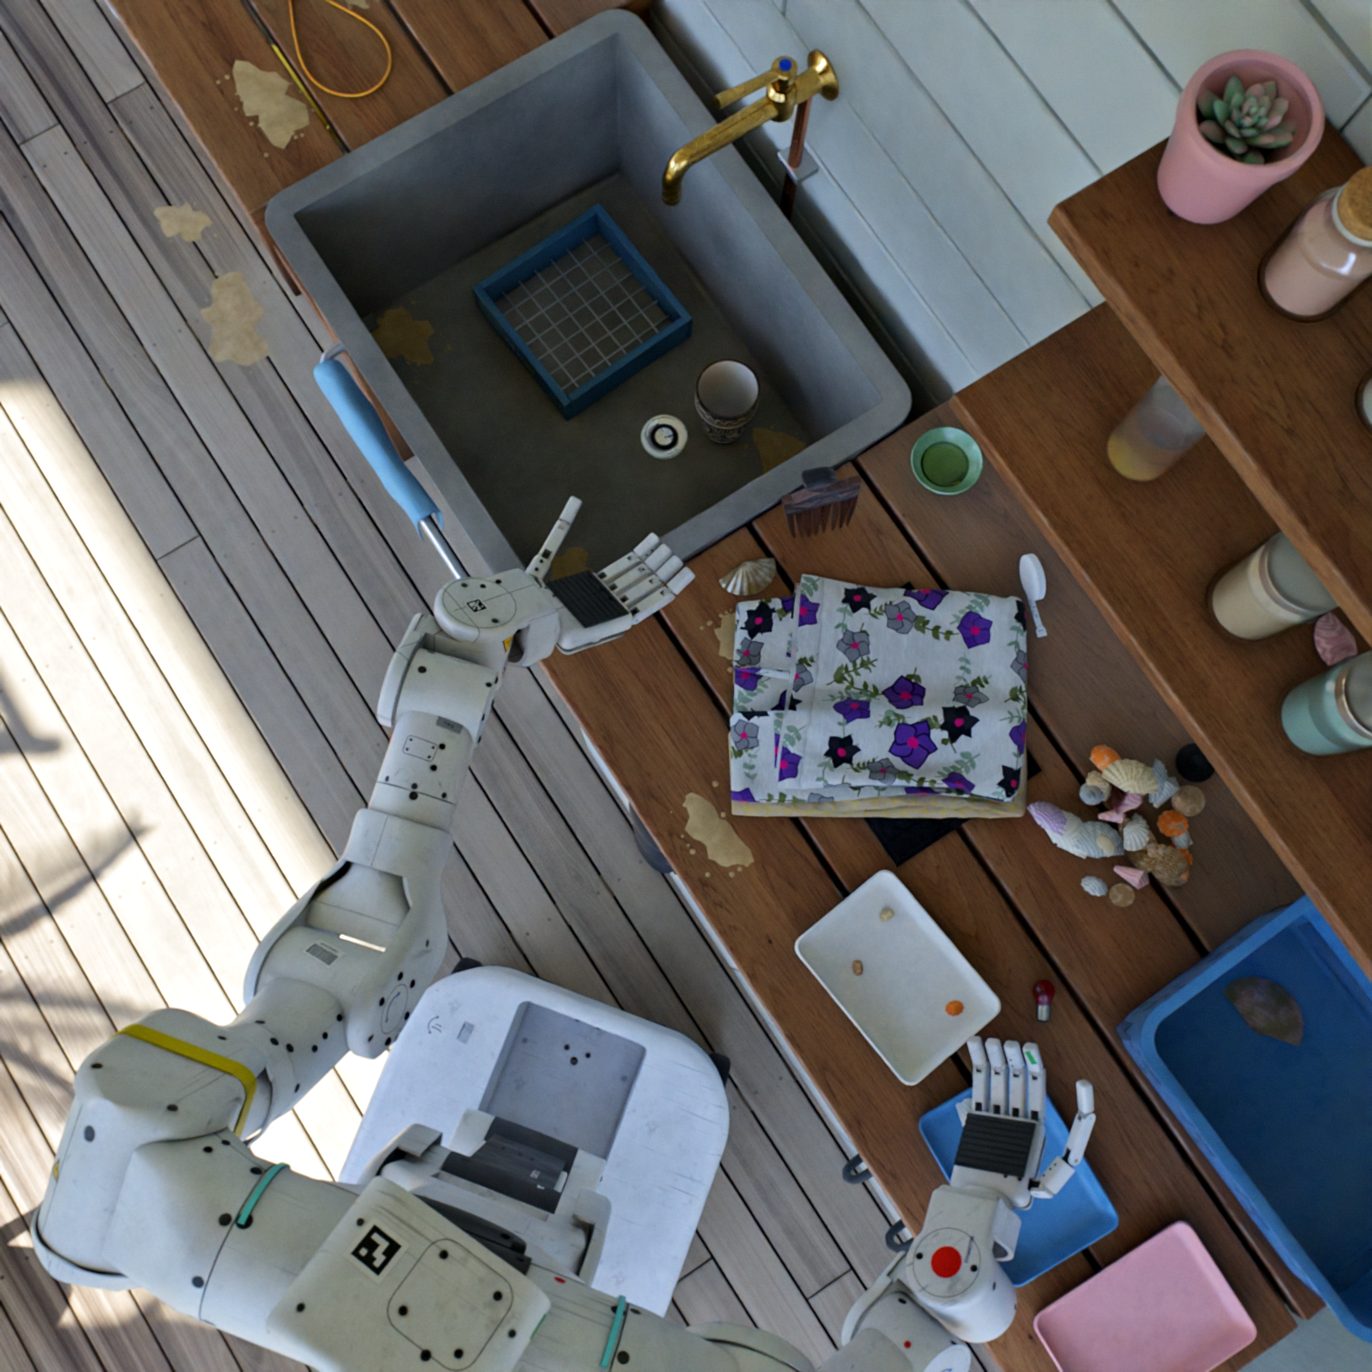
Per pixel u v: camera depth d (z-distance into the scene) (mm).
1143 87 1006
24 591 2454
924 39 1229
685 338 1880
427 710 1202
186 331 2553
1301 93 787
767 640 1522
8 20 2669
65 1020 2314
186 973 2332
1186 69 954
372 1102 1939
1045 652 1535
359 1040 1100
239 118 1645
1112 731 1520
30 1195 2261
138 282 2570
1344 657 1097
